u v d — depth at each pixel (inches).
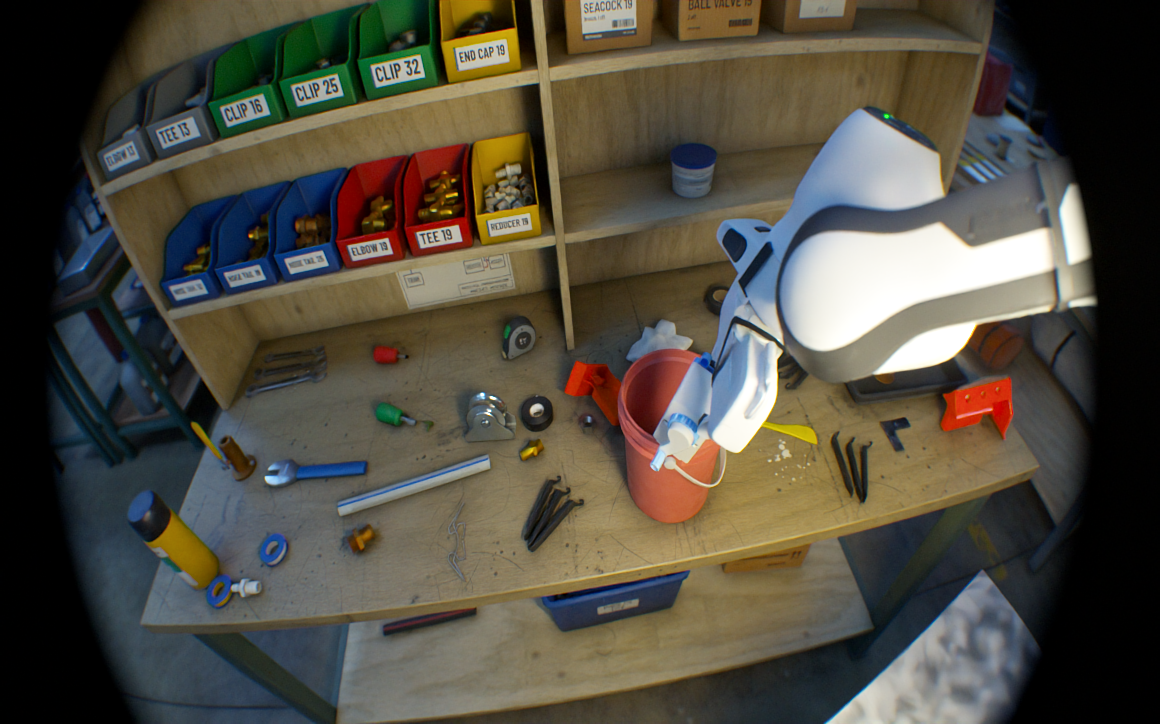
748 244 17.86
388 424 39.68
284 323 47.96
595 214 37.70
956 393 31.28
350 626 56.67
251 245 39.80
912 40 29.73
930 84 36.41
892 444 33.39
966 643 22.97
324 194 40.29
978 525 63.65
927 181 12.60
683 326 43.88
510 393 40.60
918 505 30.26
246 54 32.17
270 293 36.14
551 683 50.99
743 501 32.09
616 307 46.58
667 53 29.41
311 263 35.35
